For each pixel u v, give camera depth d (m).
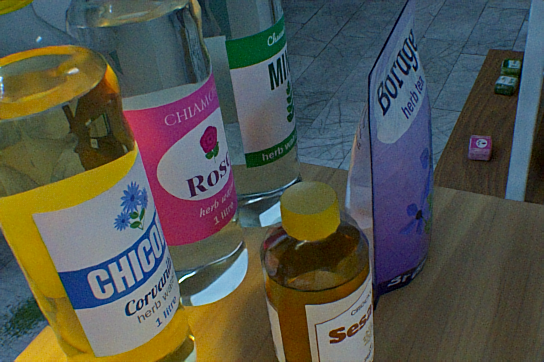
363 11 2.877
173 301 0.383
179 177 0.402
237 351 0.439
